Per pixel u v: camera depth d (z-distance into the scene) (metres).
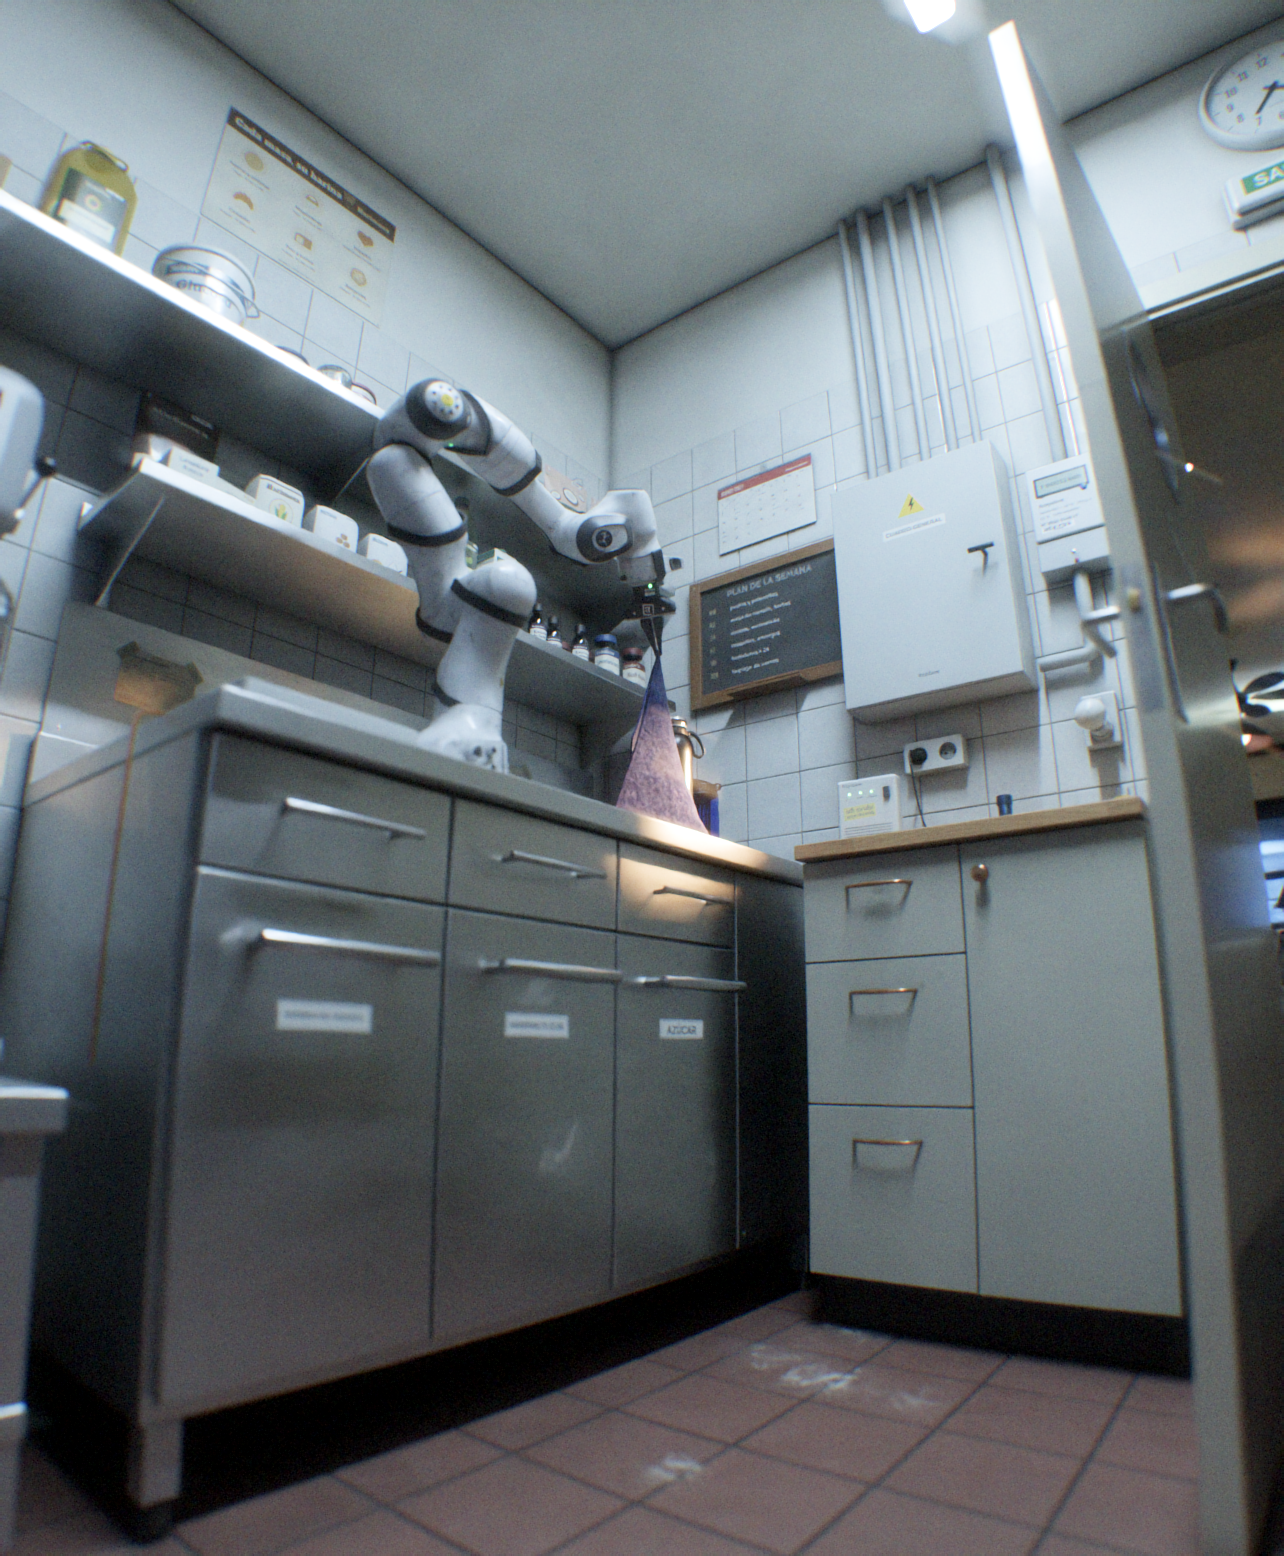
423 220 2.379
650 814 1.751
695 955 1.657
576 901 1.432
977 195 2.214
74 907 1.162
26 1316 0.776
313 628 1.923
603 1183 1.375
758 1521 0.896
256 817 1.028
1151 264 1.879
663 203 2.409
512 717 2.362
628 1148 1.433
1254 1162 0.996
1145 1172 1.290
